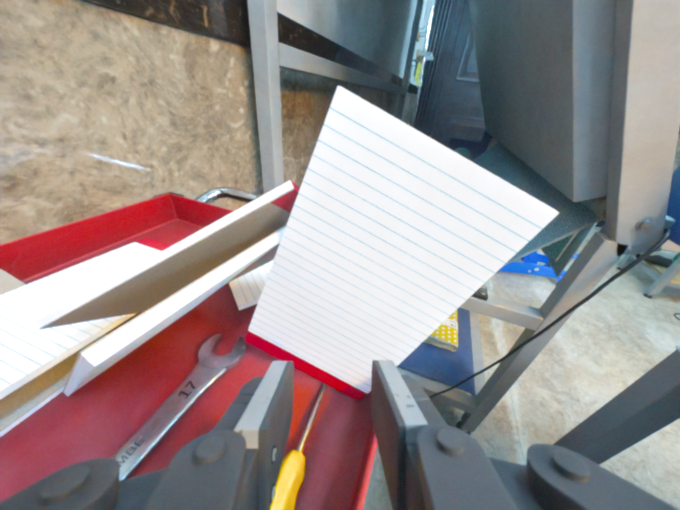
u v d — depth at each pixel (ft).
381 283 0.476
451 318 3.347
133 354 0.724
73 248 1.021
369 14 3.633
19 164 0.928
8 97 0.866
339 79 2.639
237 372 0.712
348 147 0.373
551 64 1.517
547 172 1.925
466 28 8.174
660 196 1.283
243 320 0.868
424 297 0.469
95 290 0.495
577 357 3.917
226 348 0.771
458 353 3.056
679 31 1.021
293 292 0.540
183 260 0.502
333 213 0.430
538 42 1.667
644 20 1.038
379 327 0.531
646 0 1.012
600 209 1.601
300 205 0.437
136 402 0.622
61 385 0.620
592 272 1.562
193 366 0.713
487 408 2.476
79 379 0.353
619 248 1.452
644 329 4.627
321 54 2.562
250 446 0.171
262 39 1.570
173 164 1.469
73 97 1.012
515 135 2.816
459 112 9.316
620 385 3.574
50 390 0.606
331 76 2.450
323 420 0.631
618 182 1.320
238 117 1.824
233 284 0.827
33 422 0.566
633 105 1.163
